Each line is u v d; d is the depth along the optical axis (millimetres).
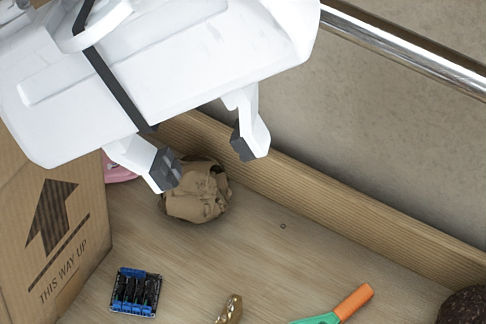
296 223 922
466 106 776
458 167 828
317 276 873
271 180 917
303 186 898
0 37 355
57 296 737
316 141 899
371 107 832
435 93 783
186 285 826
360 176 902
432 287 894
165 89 347
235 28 322
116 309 779
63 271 735
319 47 814
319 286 863
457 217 874
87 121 365
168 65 338
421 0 725
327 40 803
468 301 782
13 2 339
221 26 322
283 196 925
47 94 360
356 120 852
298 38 320
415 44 516
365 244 912
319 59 823
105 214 790
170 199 851
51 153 382
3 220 593
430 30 741
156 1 314
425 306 872
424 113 805
